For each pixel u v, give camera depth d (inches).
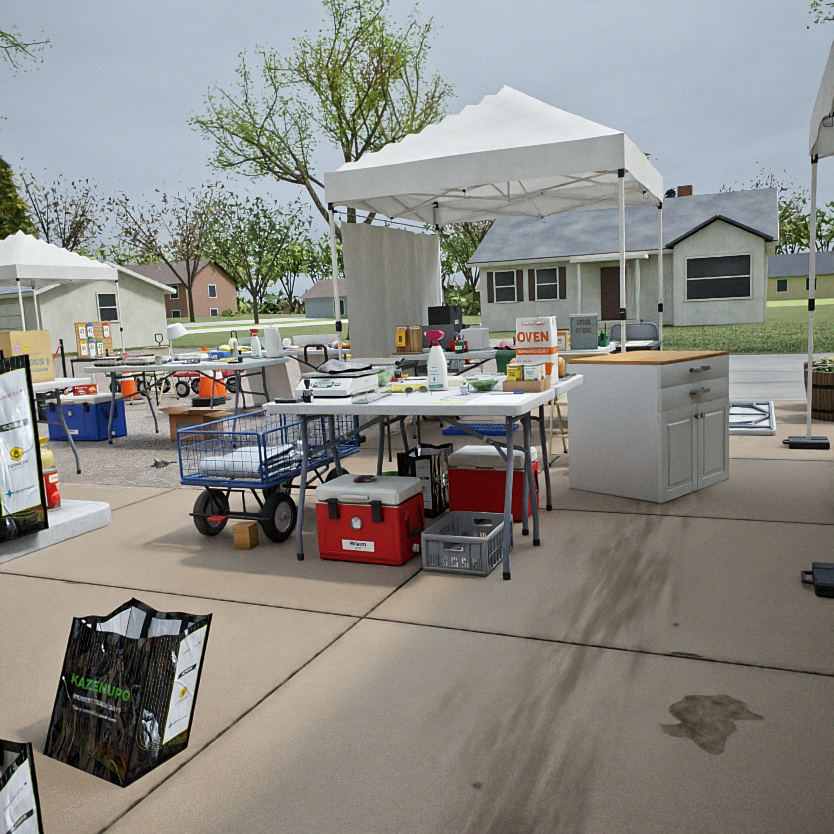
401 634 108.96
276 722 87.11
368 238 279.97
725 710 84.77
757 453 217.93
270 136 1247.67
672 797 70.55
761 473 193.84
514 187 322.77
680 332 920.52
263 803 72.74
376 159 253.58
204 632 84.67
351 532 140.06
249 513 159.33
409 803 71.63
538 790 72.56
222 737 84.57
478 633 107.97
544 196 322.95
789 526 149.34
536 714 85.96
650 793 71.28
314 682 96.10
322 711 89.00
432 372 146.42
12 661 106.70
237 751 81.69
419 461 167.21
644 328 295.15
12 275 552.73
